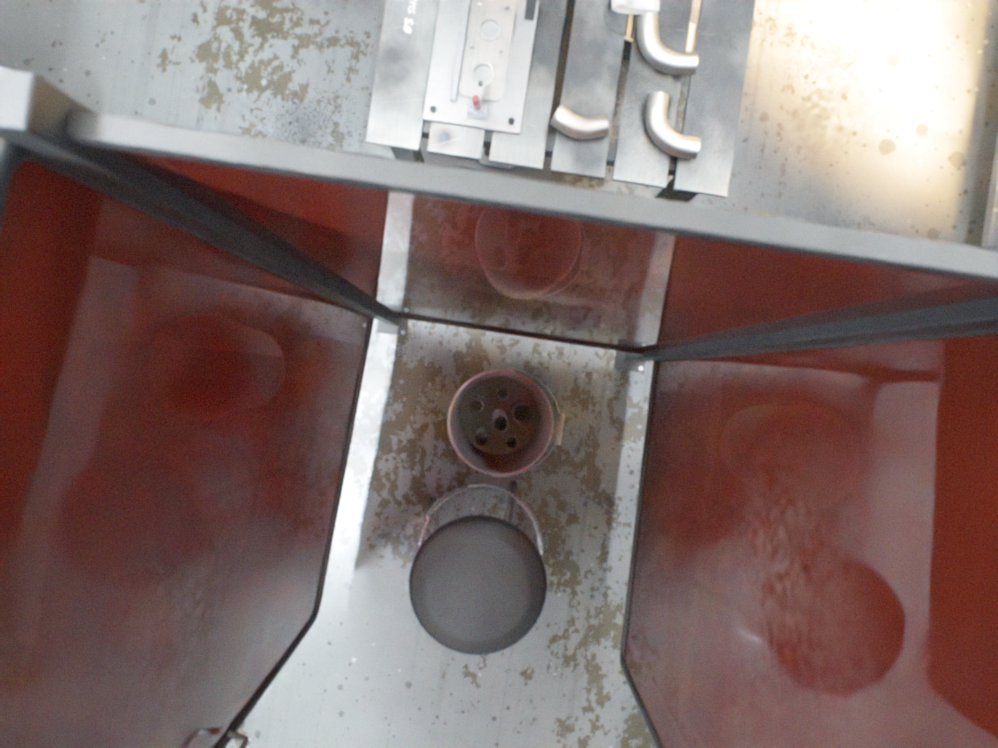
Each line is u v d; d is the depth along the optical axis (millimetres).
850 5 2376
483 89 1453
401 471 2375
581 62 1475
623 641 2085
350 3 2376
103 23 2376
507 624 1755
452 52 1463
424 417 2375
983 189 2375
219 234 830
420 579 1759
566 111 1436
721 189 1475
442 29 1463
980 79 2376
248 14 2376
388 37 1475
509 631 1756
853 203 2375
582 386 2375
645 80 1475
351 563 2375
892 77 2376
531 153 1475
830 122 2376
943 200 2375
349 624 2375
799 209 2375
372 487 2375
